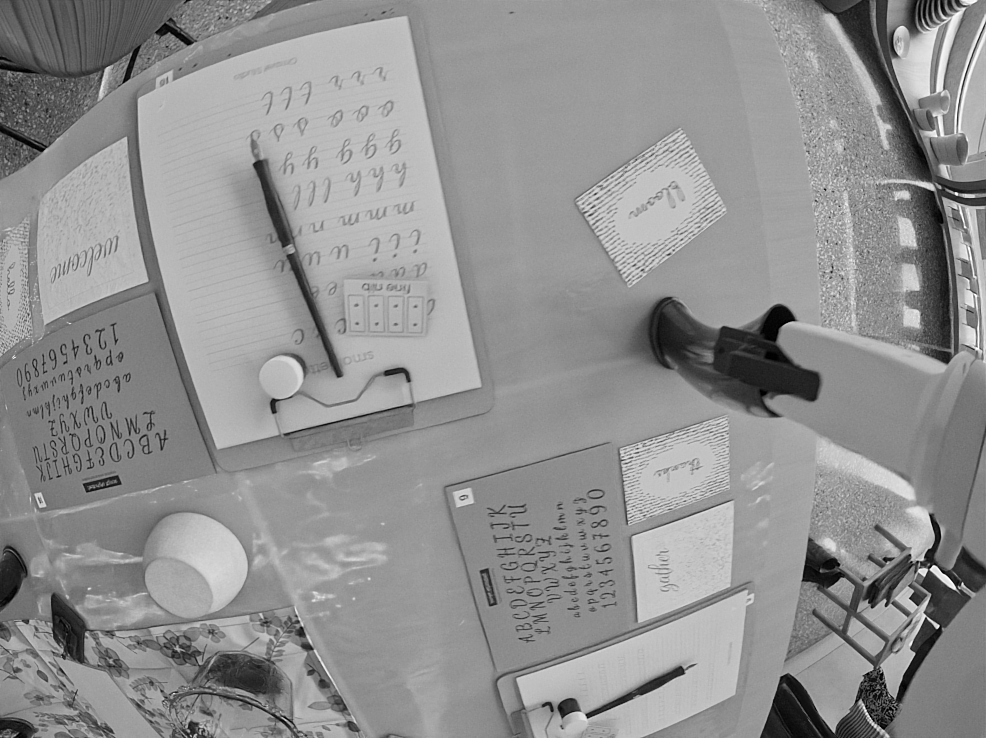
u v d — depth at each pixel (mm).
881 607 1849
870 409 160
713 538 484
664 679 518
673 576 487
